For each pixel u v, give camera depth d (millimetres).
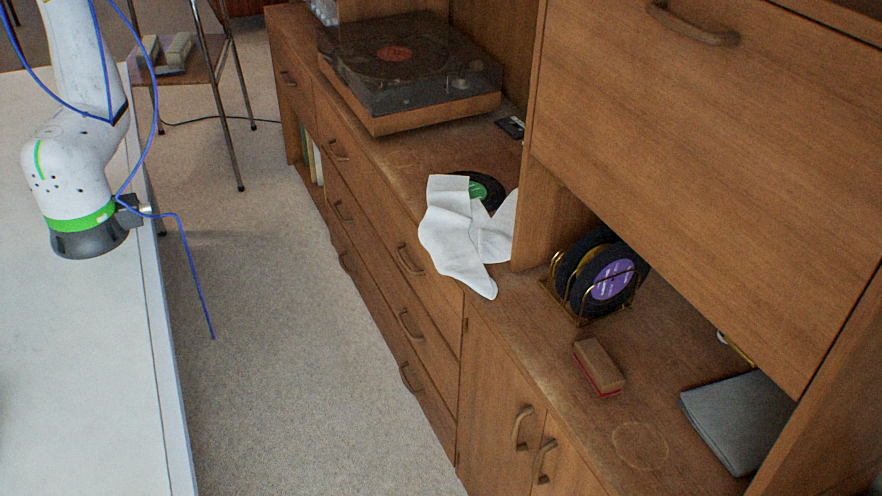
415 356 1714
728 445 965
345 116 1735
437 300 1425
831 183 599
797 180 632
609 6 813
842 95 567
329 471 1754
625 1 785
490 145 1633
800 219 640
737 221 716
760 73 638
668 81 755
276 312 2206
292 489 1712
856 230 588
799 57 595
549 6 929
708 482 932
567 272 1134
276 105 3327
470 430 1455
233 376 1994
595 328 1160
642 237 876
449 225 1374
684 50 720
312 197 2573
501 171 1543
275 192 2741
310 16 2281
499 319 1173
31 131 1721
